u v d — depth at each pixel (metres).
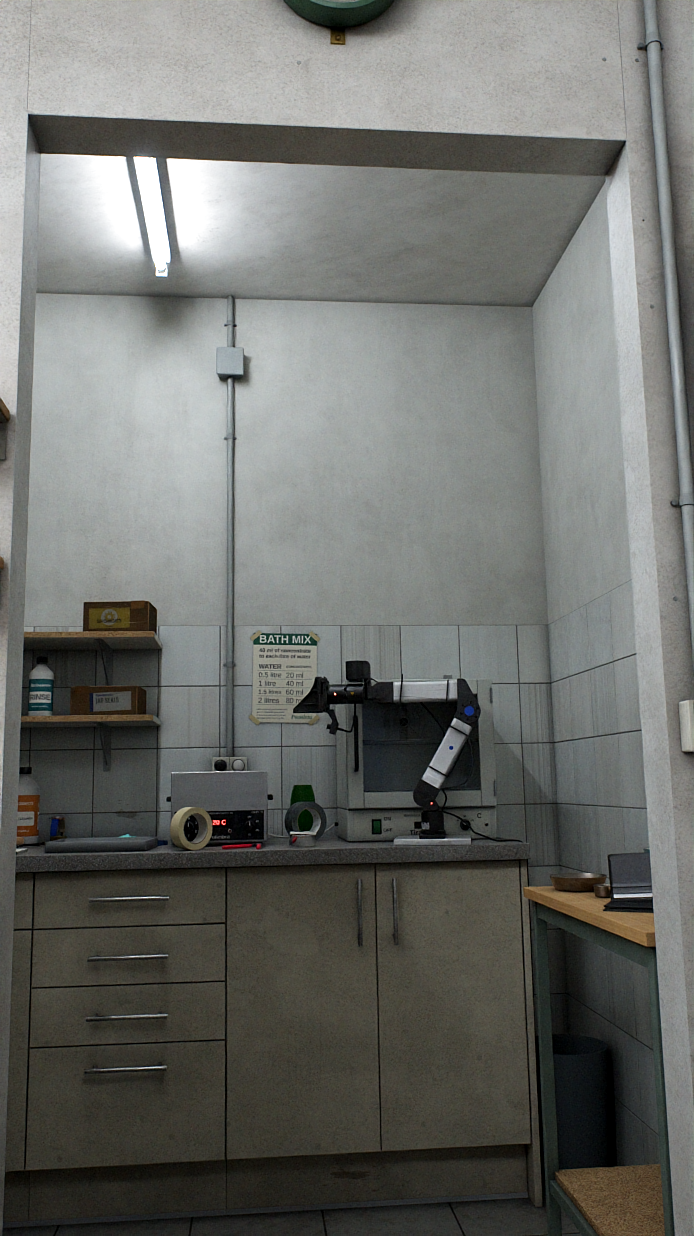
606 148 1.656
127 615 3.071
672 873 1.463
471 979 2.654
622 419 1.656
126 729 3.244
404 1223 2.495
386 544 3.431
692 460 1.554
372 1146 2.563
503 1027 2.641
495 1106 2.607
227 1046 2.570
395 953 2.647
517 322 3.613
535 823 3.318
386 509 3.451
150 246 3.176
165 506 3.381
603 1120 2.726
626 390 1.638
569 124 1.631
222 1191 2.572
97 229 3.074
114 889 2.607
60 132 1.591
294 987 2.609
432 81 1.620
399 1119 2.579
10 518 1.440
